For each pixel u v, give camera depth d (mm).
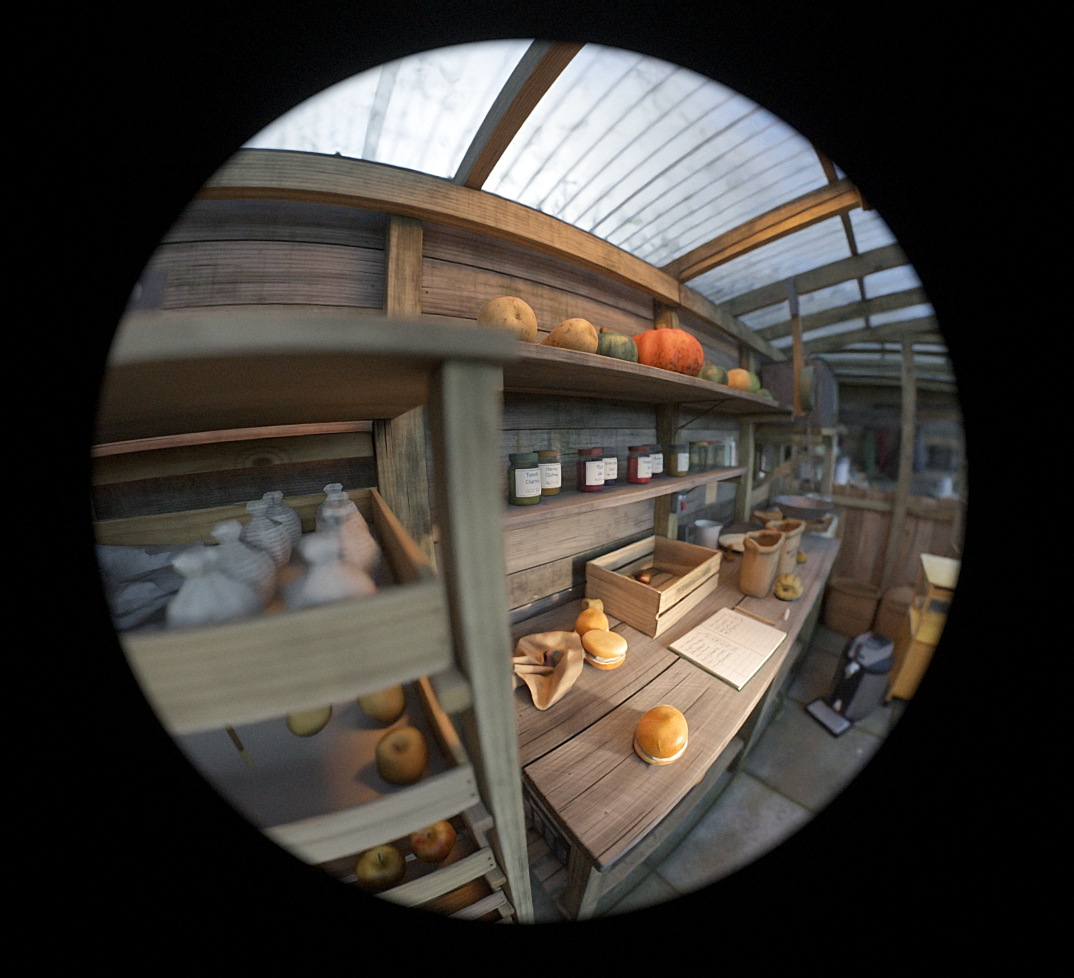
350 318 122
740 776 904
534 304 837
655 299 1111
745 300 1245
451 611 206
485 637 193
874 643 986
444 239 671
